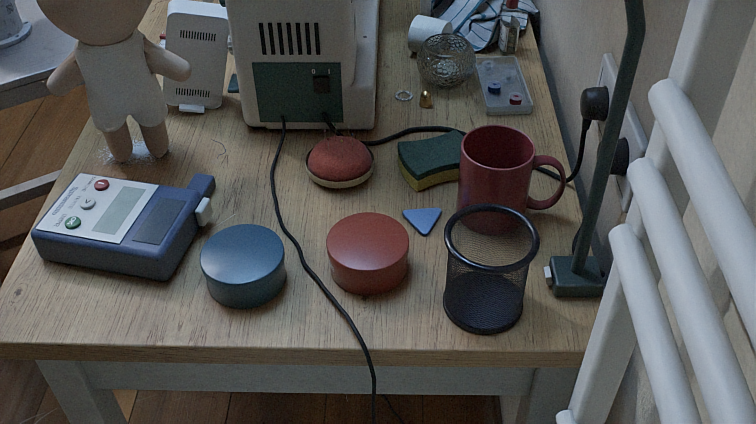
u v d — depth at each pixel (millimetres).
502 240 827
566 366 731
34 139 2237
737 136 509
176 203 810
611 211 812
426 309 754
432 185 898
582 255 741
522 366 733
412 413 1525
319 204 874
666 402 411
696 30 400
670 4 635
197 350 726
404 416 1520
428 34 1079
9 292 775
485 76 1077
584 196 930
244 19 863
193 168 926
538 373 793
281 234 837
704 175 368
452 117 1002
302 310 755
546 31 1170
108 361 743
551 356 720
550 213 859
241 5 851
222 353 728
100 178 841
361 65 961
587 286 751
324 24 866
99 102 849
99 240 768
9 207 1850
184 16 922
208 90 1001
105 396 887
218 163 933
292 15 858
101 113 862
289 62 902
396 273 762
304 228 844
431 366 736
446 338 727
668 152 452
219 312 754
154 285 781
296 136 973
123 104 851
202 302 764
